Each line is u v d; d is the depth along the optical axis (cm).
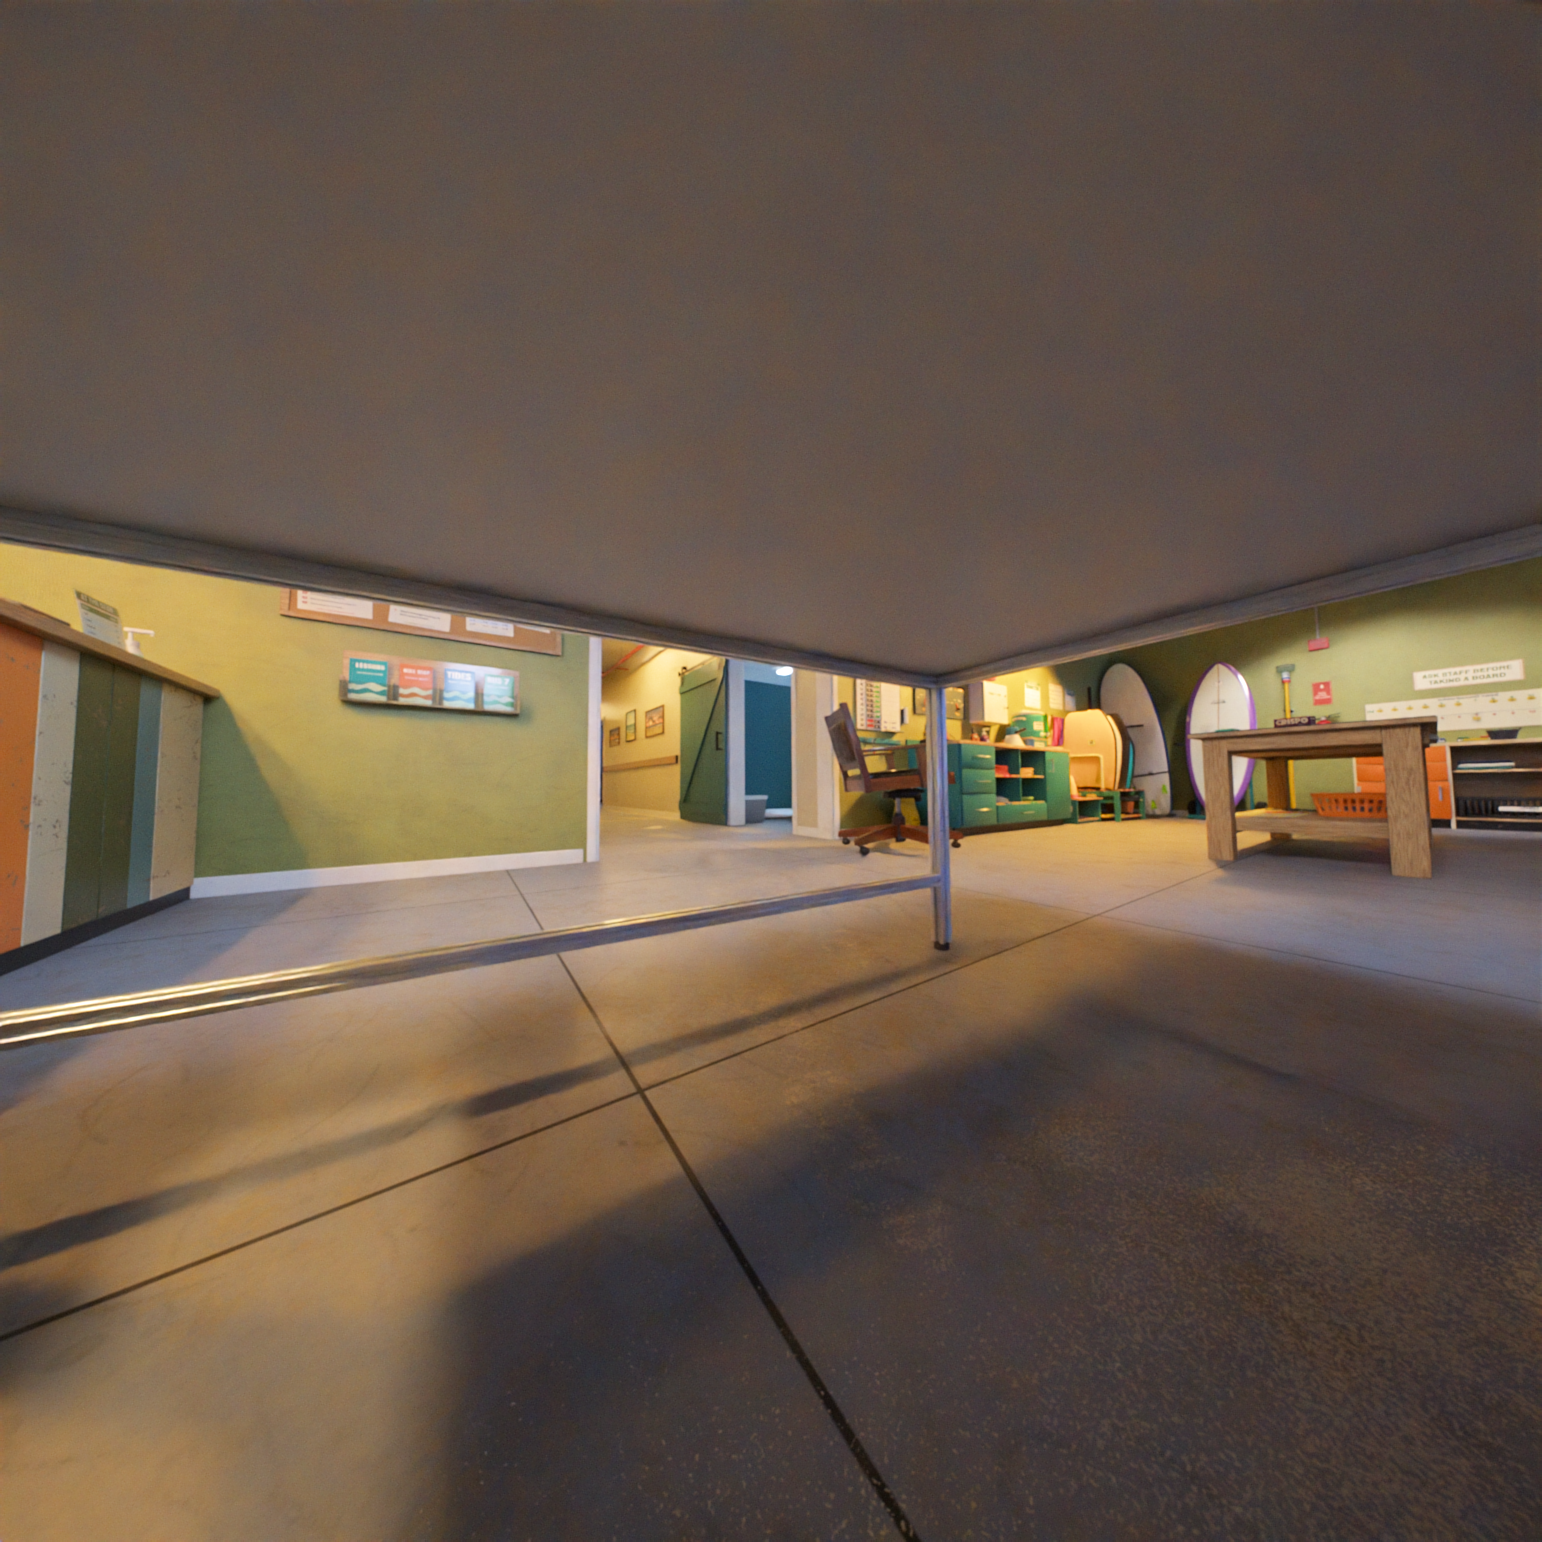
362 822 173.9
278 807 161.5
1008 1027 66.4
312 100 16.0
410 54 15.0
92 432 30.7
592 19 14.3
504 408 29.0
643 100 16.0
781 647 78.6
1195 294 22.5
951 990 78.6
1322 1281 32.1
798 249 20.5
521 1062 58.5
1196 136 17.0
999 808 342.7
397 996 77.4
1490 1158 42.7
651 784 601.0
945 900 99.1
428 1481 23.1
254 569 46.0
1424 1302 30.8
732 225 19.6
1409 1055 59.0
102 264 20.9
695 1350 28.4
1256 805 458.8
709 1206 38.2
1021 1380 26.9
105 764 110.0
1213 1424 25.0
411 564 48.9
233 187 18.3
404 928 115.3
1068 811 406.2
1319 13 14.3
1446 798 358.0
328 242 20.1
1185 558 48.5
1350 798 217.7
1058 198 18.8
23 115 16.3
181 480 35.5
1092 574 52.1
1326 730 190.0
